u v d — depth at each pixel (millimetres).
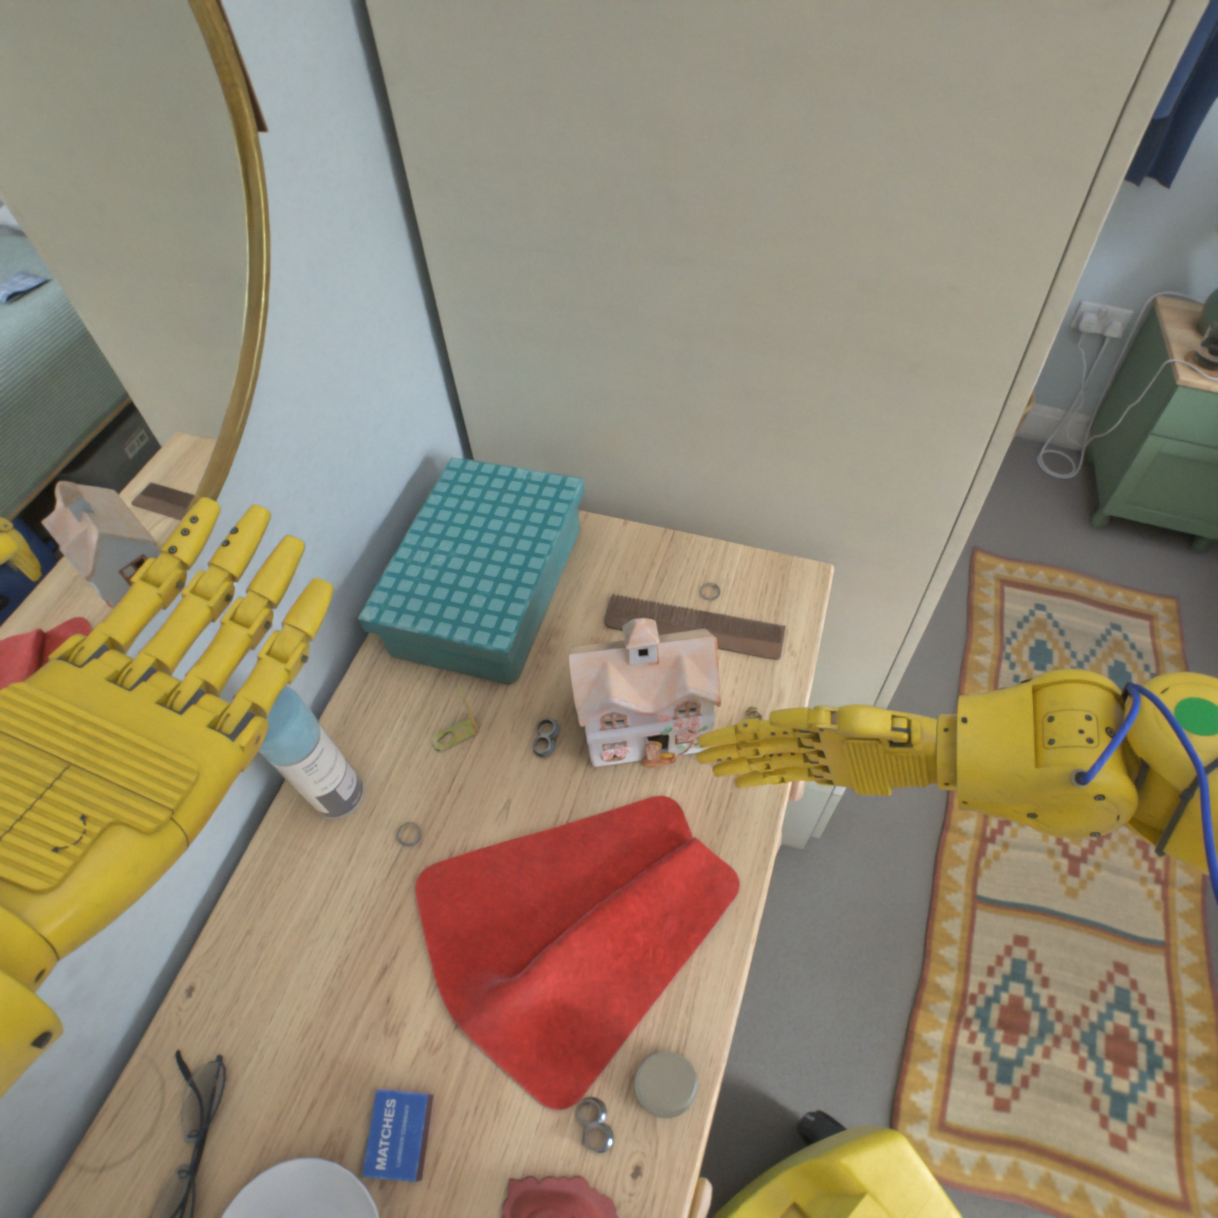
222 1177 476
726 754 577
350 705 704
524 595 690
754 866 606
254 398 544
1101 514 2023
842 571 864
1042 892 1473
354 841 625
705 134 531
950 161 492
